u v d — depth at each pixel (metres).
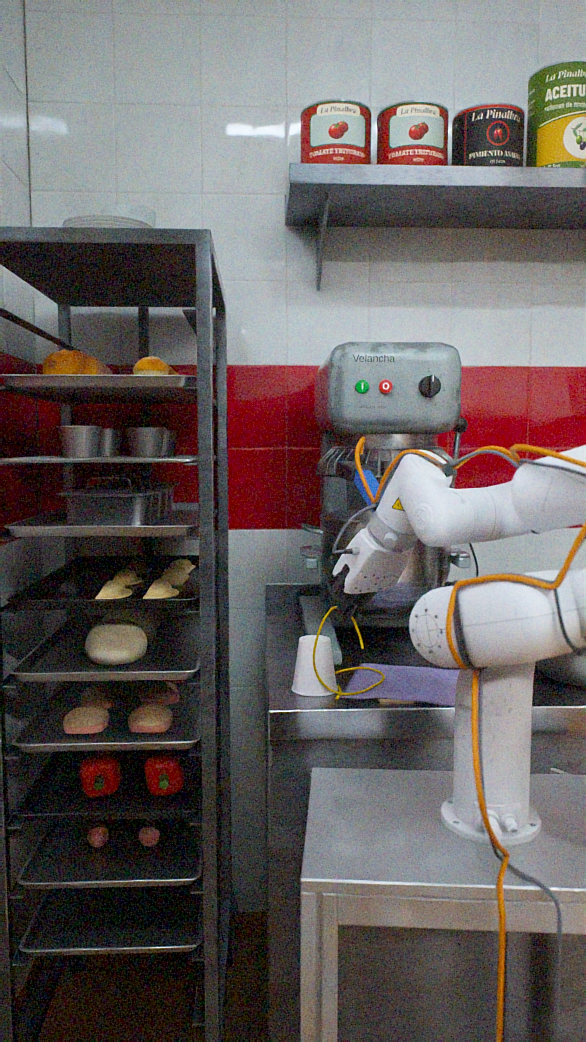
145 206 1.801
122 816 1.333
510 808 0.934
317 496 1.885
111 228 1.213
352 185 1.534
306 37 1.781
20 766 1.696
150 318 1.826
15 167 1.679
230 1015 1.719
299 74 1.788
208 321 1.233
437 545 0.994
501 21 1.798
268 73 1.785
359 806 1.028
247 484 1.874
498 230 1.843
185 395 1.465
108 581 1.424
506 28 1.799
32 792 1.411
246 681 1.921
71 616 1.723
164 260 1.328
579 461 0.786
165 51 1.770
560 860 0.894
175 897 1.530
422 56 1.797
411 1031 1.295
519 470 0.892
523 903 0.843
